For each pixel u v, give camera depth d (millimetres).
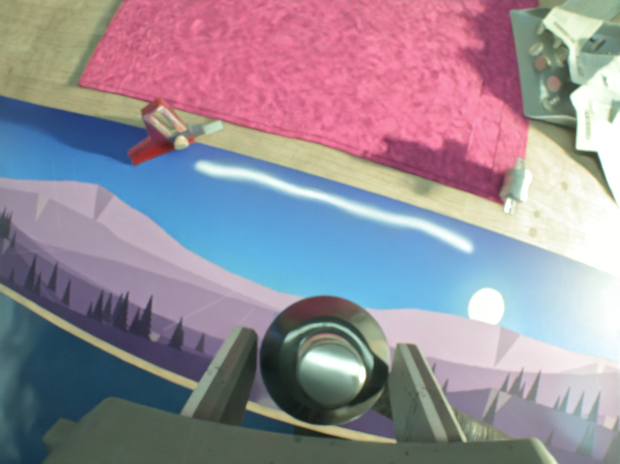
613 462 311
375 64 359
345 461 50
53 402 1182
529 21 365
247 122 354
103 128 360
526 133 350
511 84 357
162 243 345
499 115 352
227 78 360
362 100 355
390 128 351
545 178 348
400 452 52
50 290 341
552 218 344
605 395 320
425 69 359
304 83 358
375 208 346
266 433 55
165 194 350
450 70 358
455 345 331
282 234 345
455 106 354
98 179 353
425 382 92
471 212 345
